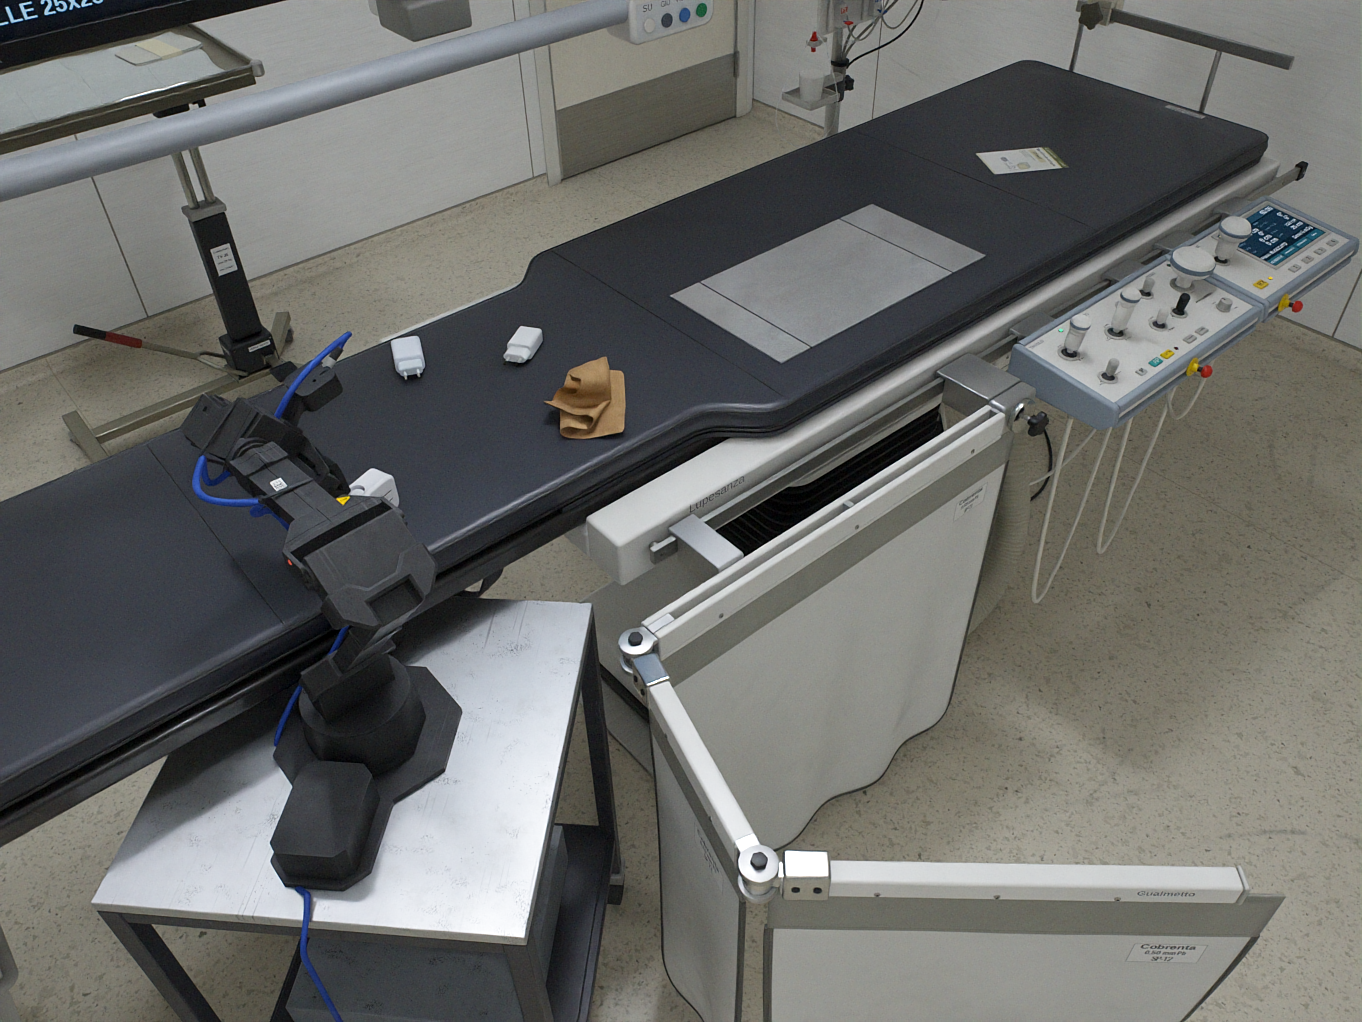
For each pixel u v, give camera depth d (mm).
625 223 1935
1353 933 1835
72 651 1206
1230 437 2843
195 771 1251
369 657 1145
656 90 4144
